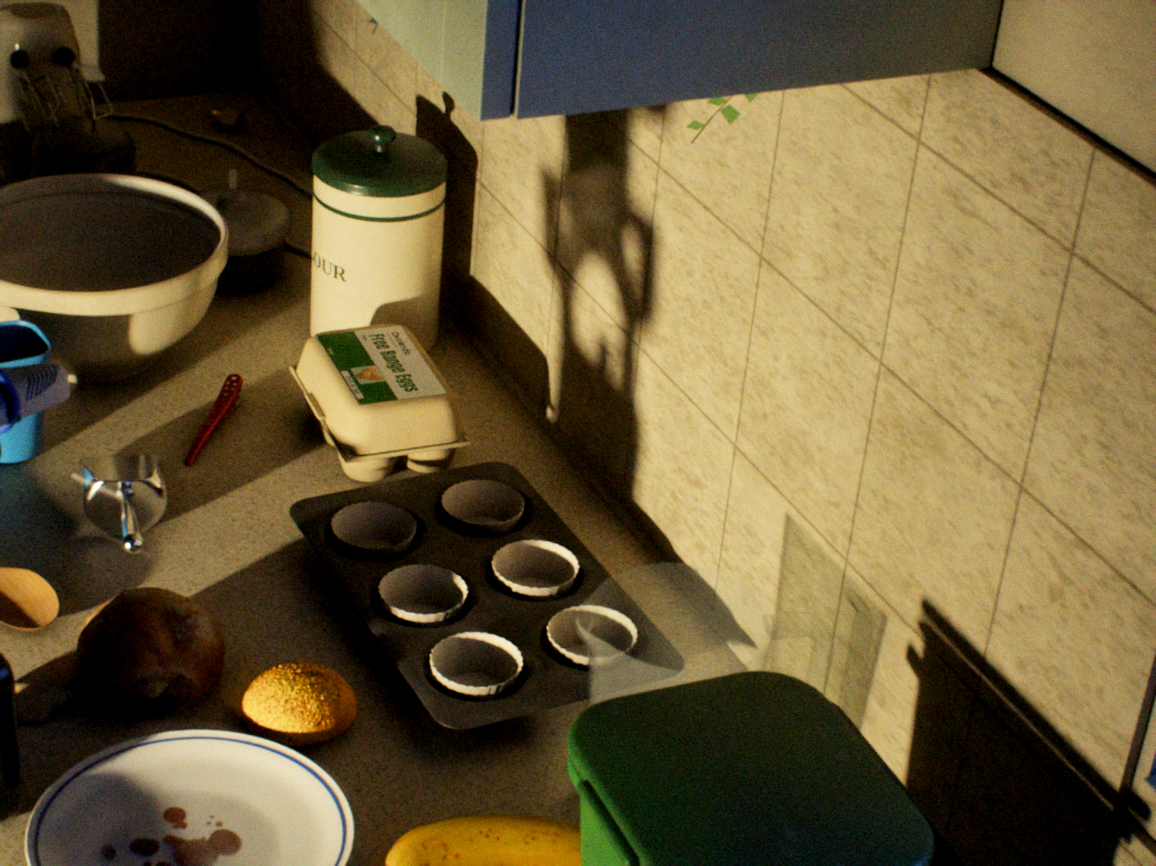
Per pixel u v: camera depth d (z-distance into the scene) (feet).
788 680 4.323
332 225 6.241
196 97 7.963
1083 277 3.961
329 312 6.385
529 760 4.975
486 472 5.820
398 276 6.294
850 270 4.657
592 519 5.833
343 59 7.227
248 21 8.142
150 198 6.501
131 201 6.503
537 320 6.161
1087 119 3.927
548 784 4.911
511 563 5.527
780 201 4.870
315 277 6.397
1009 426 4.237
